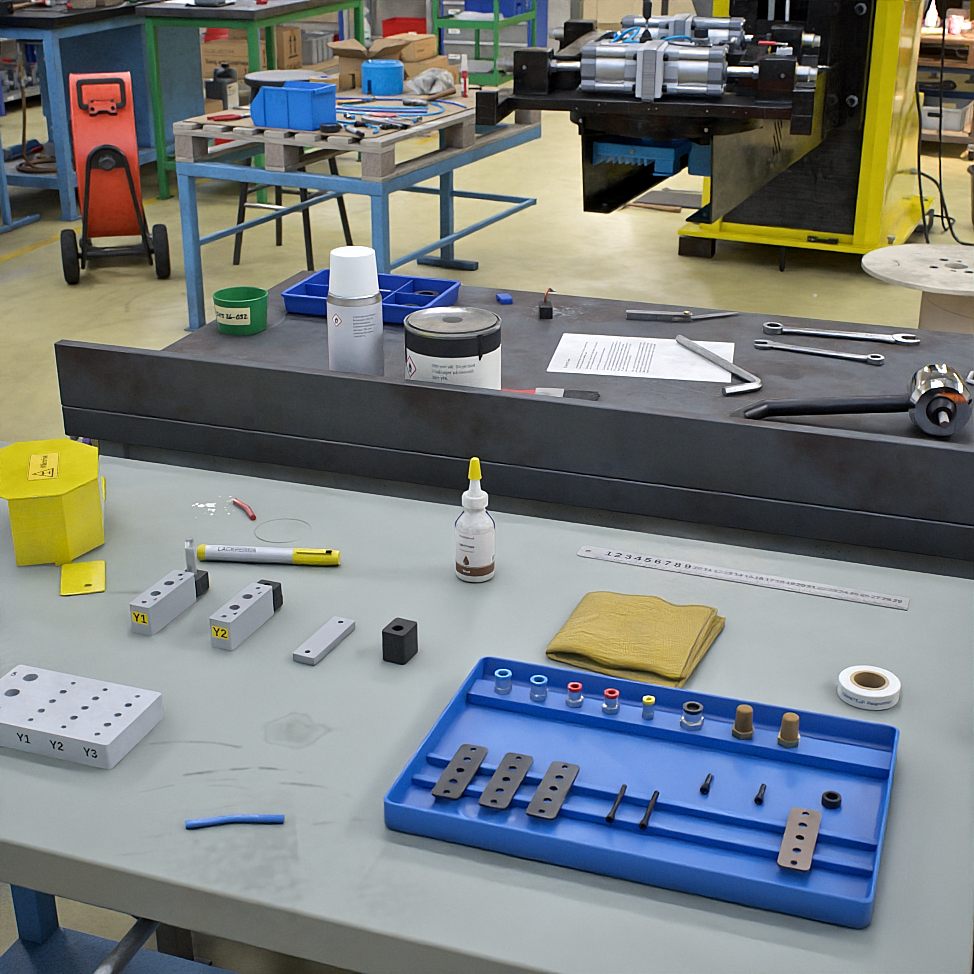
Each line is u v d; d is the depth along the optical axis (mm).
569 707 1158
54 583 1385
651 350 1980
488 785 1062
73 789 1078
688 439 1526
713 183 3961
